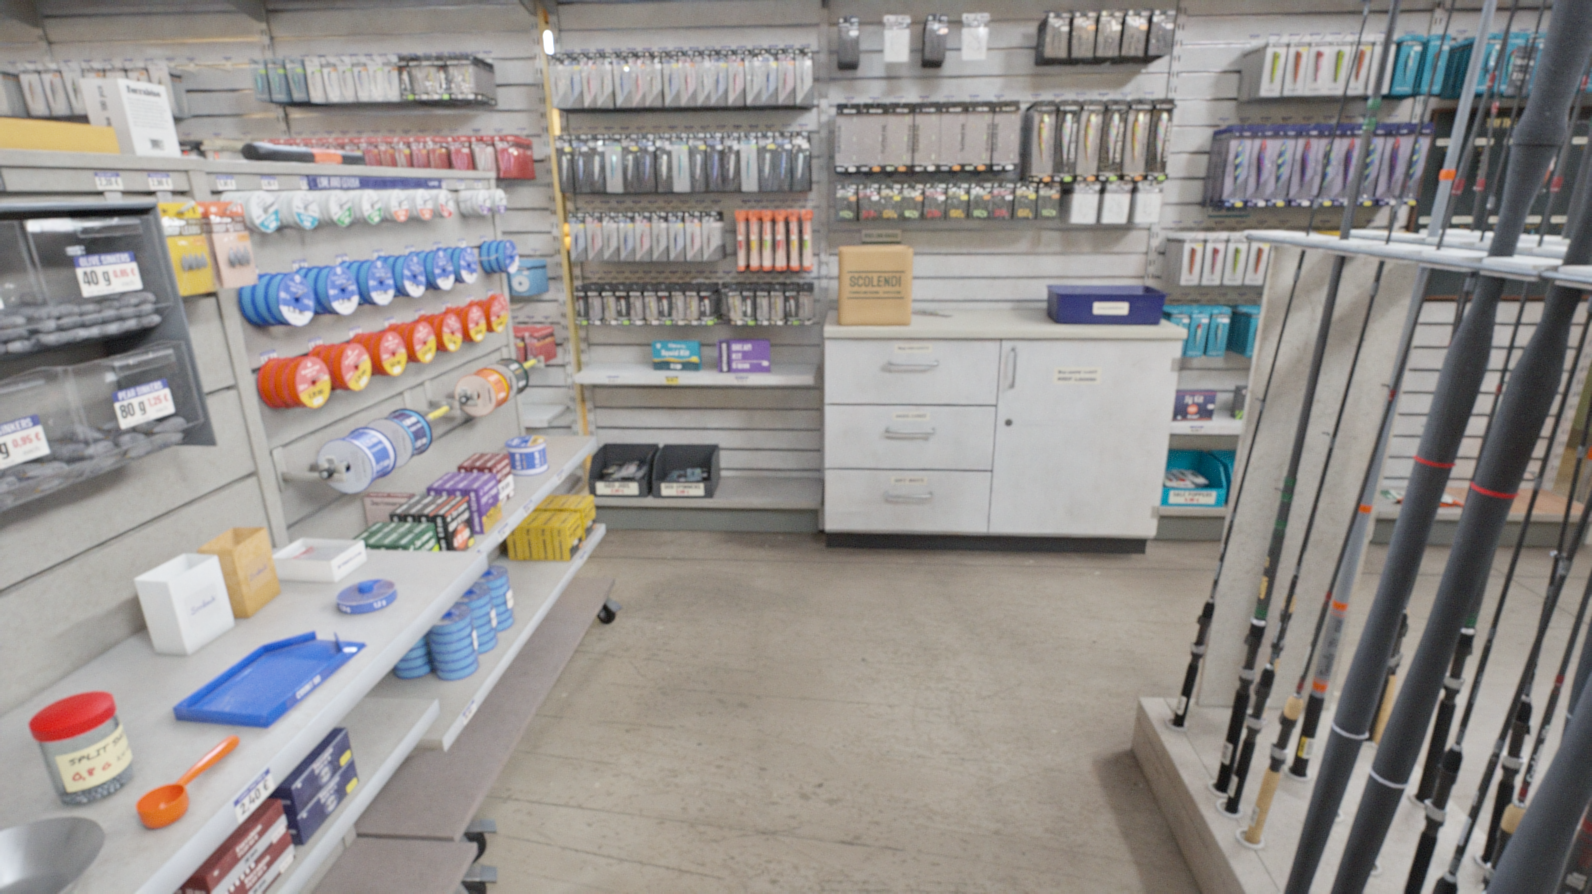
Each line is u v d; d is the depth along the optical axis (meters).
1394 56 2.662
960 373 2.769
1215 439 3.236
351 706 0.959
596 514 3.254
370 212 1.571
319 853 1.093
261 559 1.135
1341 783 1.244
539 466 2.090
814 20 2.862
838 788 1.850
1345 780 1.242
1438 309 3.025
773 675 2.281
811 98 2.783
